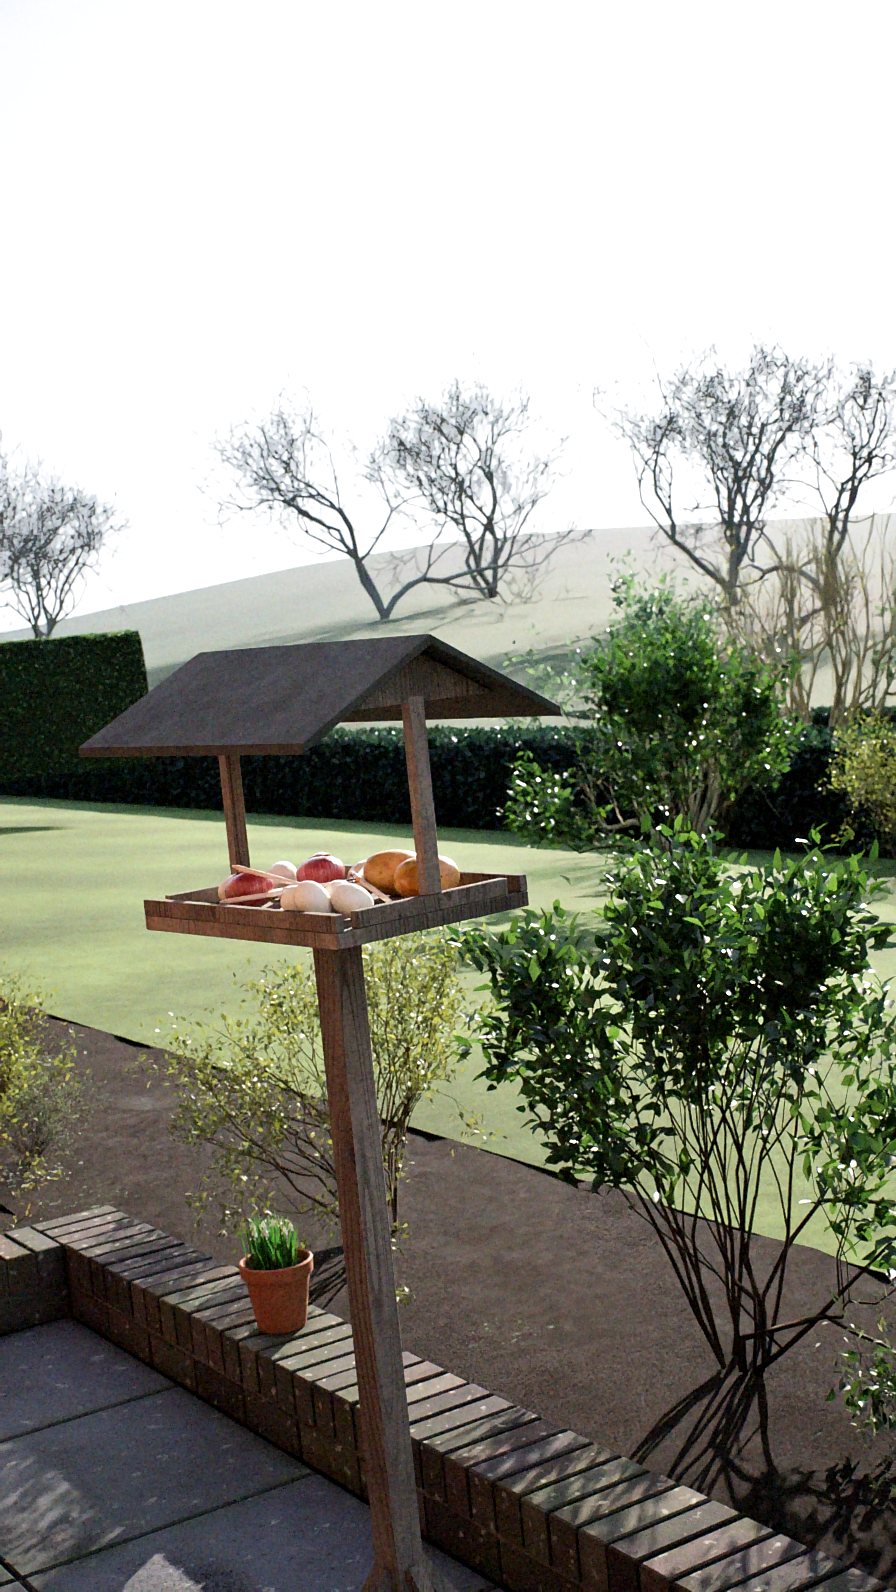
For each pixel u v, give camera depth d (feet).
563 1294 14.996
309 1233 16.992
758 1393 12.781
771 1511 11.159
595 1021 12.193
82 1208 18.511
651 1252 15.756
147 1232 15.628
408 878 8.336
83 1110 22.373
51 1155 20.569
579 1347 13.935
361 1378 8.794
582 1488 10.368
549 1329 14.335
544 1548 10.205
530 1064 12.437
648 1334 14.028
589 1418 12.730
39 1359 14.637
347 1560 11.052
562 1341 14.072
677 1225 13.427
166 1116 21.667
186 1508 11.908
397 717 9.155
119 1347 15.006
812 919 12.270
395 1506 8.776
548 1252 15.966
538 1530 10.231
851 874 12.886
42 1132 21.572
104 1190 19.062
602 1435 12.459
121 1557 11.341
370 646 8.108
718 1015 12.711
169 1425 13.192
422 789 8.049
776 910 11.989
